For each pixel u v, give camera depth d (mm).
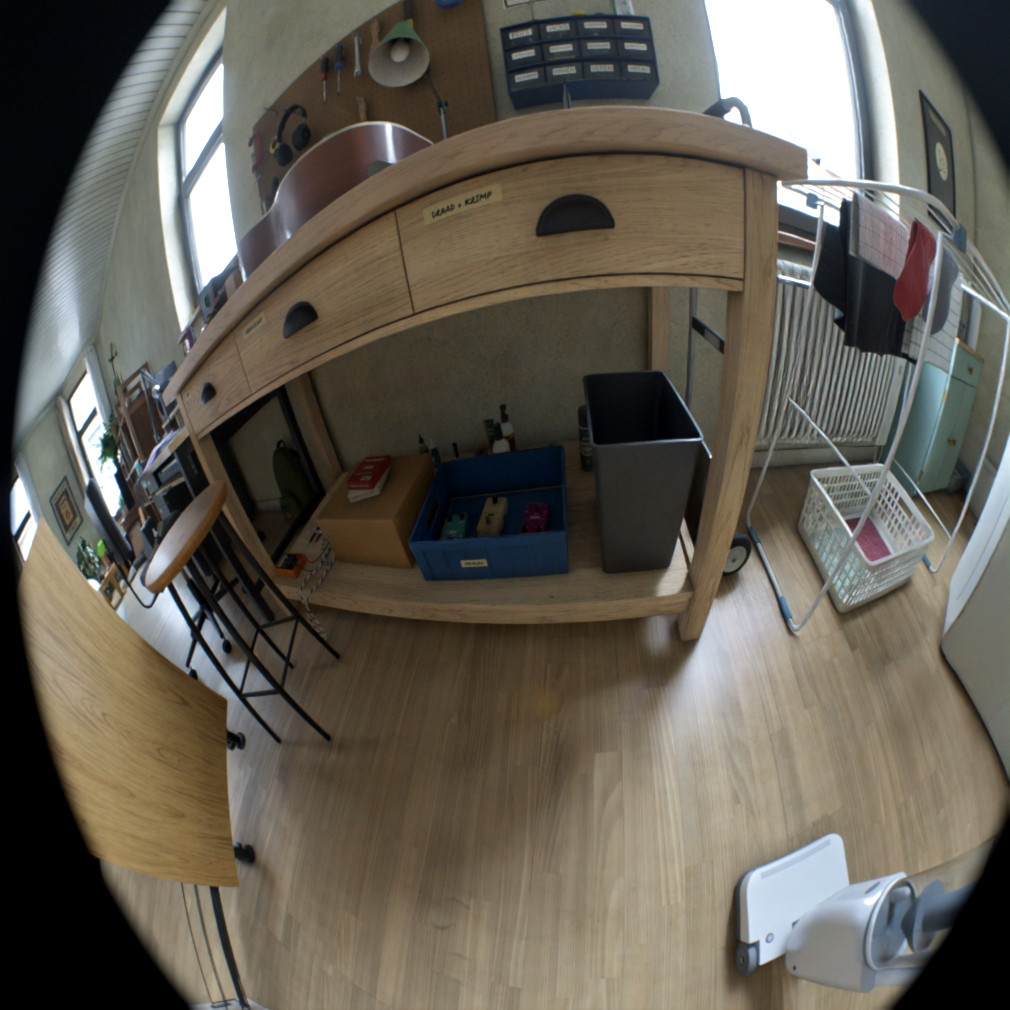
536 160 296
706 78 489
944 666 286
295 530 1132
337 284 367
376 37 407
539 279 367
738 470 476
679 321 932
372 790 550
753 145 205
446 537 836
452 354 1060
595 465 565
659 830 449
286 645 858
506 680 754
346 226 295
